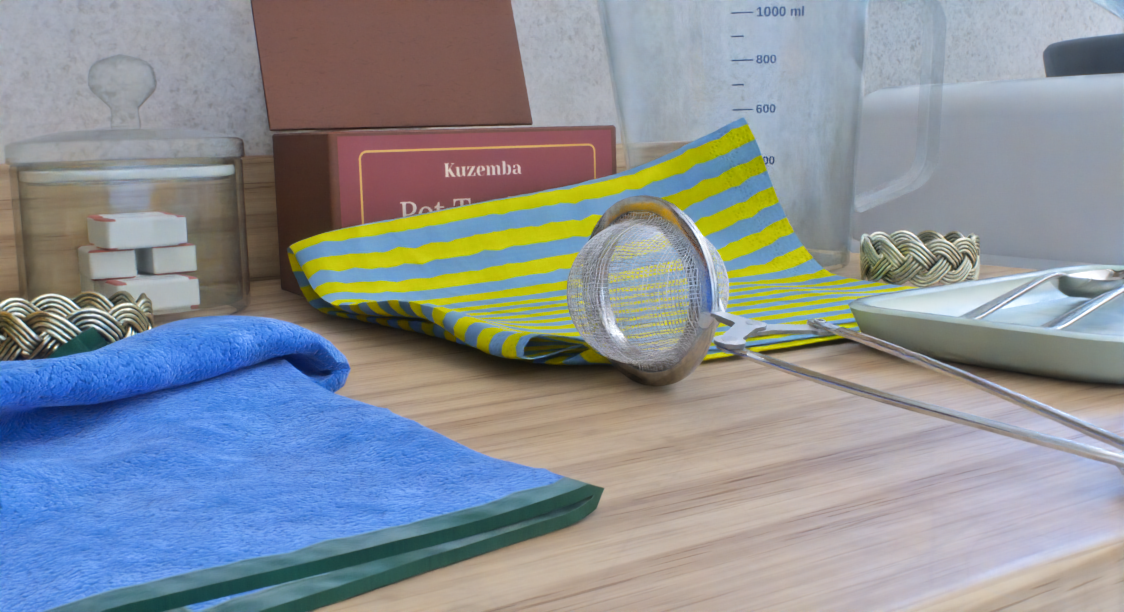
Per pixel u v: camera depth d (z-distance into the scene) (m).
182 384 0.281
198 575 0.182
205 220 0.587
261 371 0.298
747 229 0.546
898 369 0.345
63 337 0.363
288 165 0.534
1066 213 0.646
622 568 0.194
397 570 0.190
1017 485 0.233
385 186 0.498
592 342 0.332
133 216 0.479
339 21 0.580
